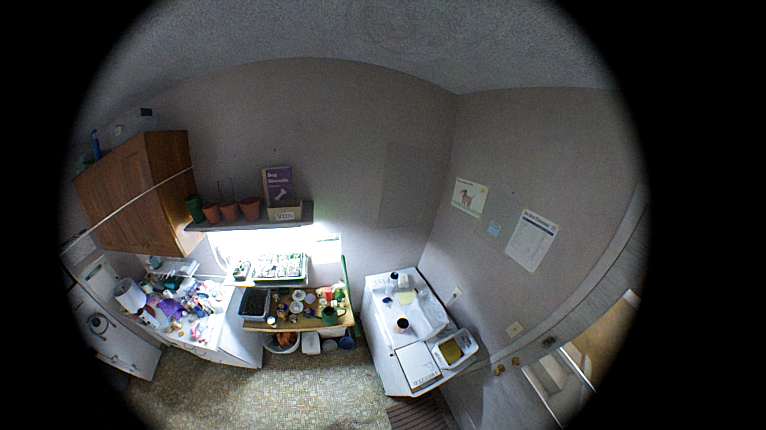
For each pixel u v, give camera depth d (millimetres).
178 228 477
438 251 1163
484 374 458
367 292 1276
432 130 832
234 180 702
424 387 456
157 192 331
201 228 518
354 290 1398
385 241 1175
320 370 1029
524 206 465
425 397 717
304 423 497
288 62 480
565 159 220
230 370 752
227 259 918
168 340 579
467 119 719
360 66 570
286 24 232
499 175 595
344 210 966
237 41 236
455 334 689
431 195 1074
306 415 574
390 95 683
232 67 394
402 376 578
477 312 702
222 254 831
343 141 766
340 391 843
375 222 1066
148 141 226
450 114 793
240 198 759
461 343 661
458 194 929
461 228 919
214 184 669
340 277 1257
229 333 711
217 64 321
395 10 183
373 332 1129
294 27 257
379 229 1104
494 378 380
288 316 916
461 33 198
